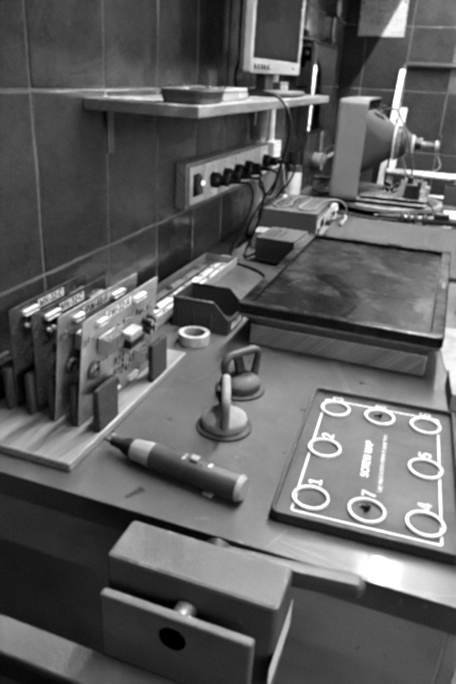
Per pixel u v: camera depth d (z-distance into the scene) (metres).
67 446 0.732
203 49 1.352
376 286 1.156
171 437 0.783
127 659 0.464
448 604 0.555
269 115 1.918
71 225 0.991
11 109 0.808
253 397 0.884
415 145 2.154
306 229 1.672
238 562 0.468
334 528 0.626
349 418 0.840
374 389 0.933
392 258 1.345
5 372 0.778
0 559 0.780
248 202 1.879
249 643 0.414
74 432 0.761
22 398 0.812
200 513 0.652
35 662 0.460
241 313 1.027
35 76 0.841
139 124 1.142
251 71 1.308
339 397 0.894
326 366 0.999
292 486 0.694
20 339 0.784
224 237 1.724
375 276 1.215
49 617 0.790
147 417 0.825
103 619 0.456
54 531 0.722
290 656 0.663
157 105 0.917
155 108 0.920
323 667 0.652
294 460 0.741
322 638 0.637
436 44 2.709
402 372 0.993
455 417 0.867
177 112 0.911
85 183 1.007
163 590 0.461
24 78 0.821
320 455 0.749
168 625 0.433
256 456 0.754
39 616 0.797
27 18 0.805
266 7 1.330
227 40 1.475
